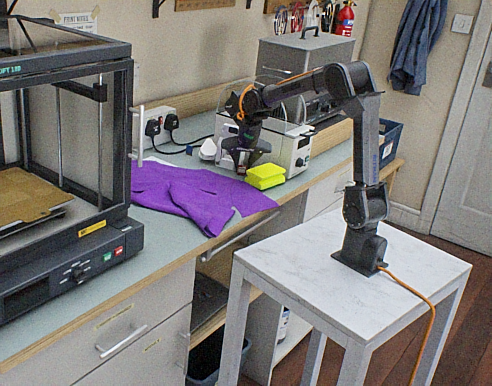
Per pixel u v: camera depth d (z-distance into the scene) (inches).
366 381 82.16
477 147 113.06
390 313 40.45
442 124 116.23
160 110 67.24
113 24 63.43
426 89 116.26
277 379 81.21
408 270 45.98
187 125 75.92
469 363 87.35
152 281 43.55
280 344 82.01
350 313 40.10
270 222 69.90
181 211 51.75
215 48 80.27
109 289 40.77
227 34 81.43
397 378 83.18
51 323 36.90
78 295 39.85
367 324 39.09
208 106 82.36
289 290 42.37
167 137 68.85
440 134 117.10
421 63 109.43
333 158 68.50
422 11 106.26
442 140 116.51
